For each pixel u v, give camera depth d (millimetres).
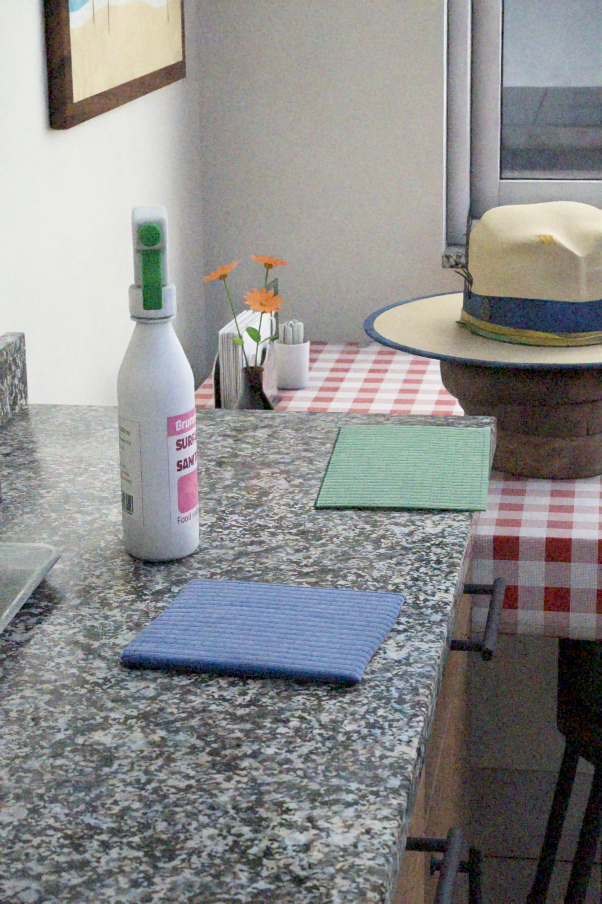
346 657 1202
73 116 1968
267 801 1031
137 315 1368
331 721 1129
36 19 1899
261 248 2692
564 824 2856
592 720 2143
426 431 1720
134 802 1032
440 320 2091
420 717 1133
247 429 1744
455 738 1655
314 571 1378
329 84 2614
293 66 2614
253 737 1109
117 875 956
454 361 1910
